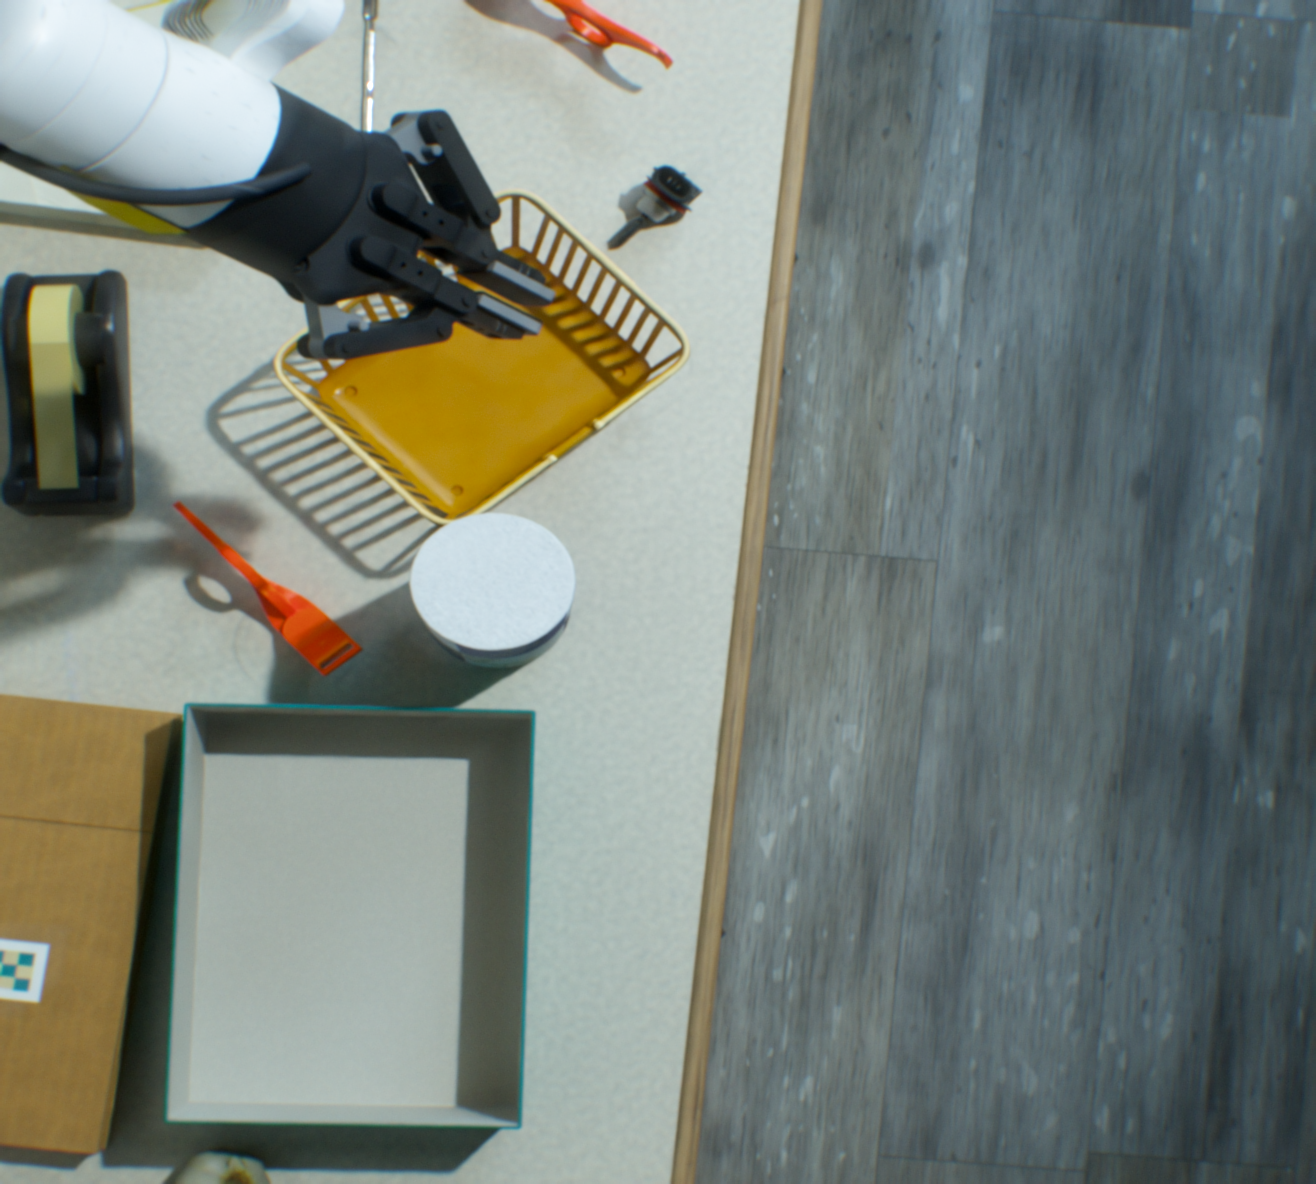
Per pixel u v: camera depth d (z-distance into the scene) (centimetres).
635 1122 130.6
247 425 133.9
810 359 228.4
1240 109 232.4
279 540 133.2
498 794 132.0
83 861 128.2
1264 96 232.6
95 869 128.2
